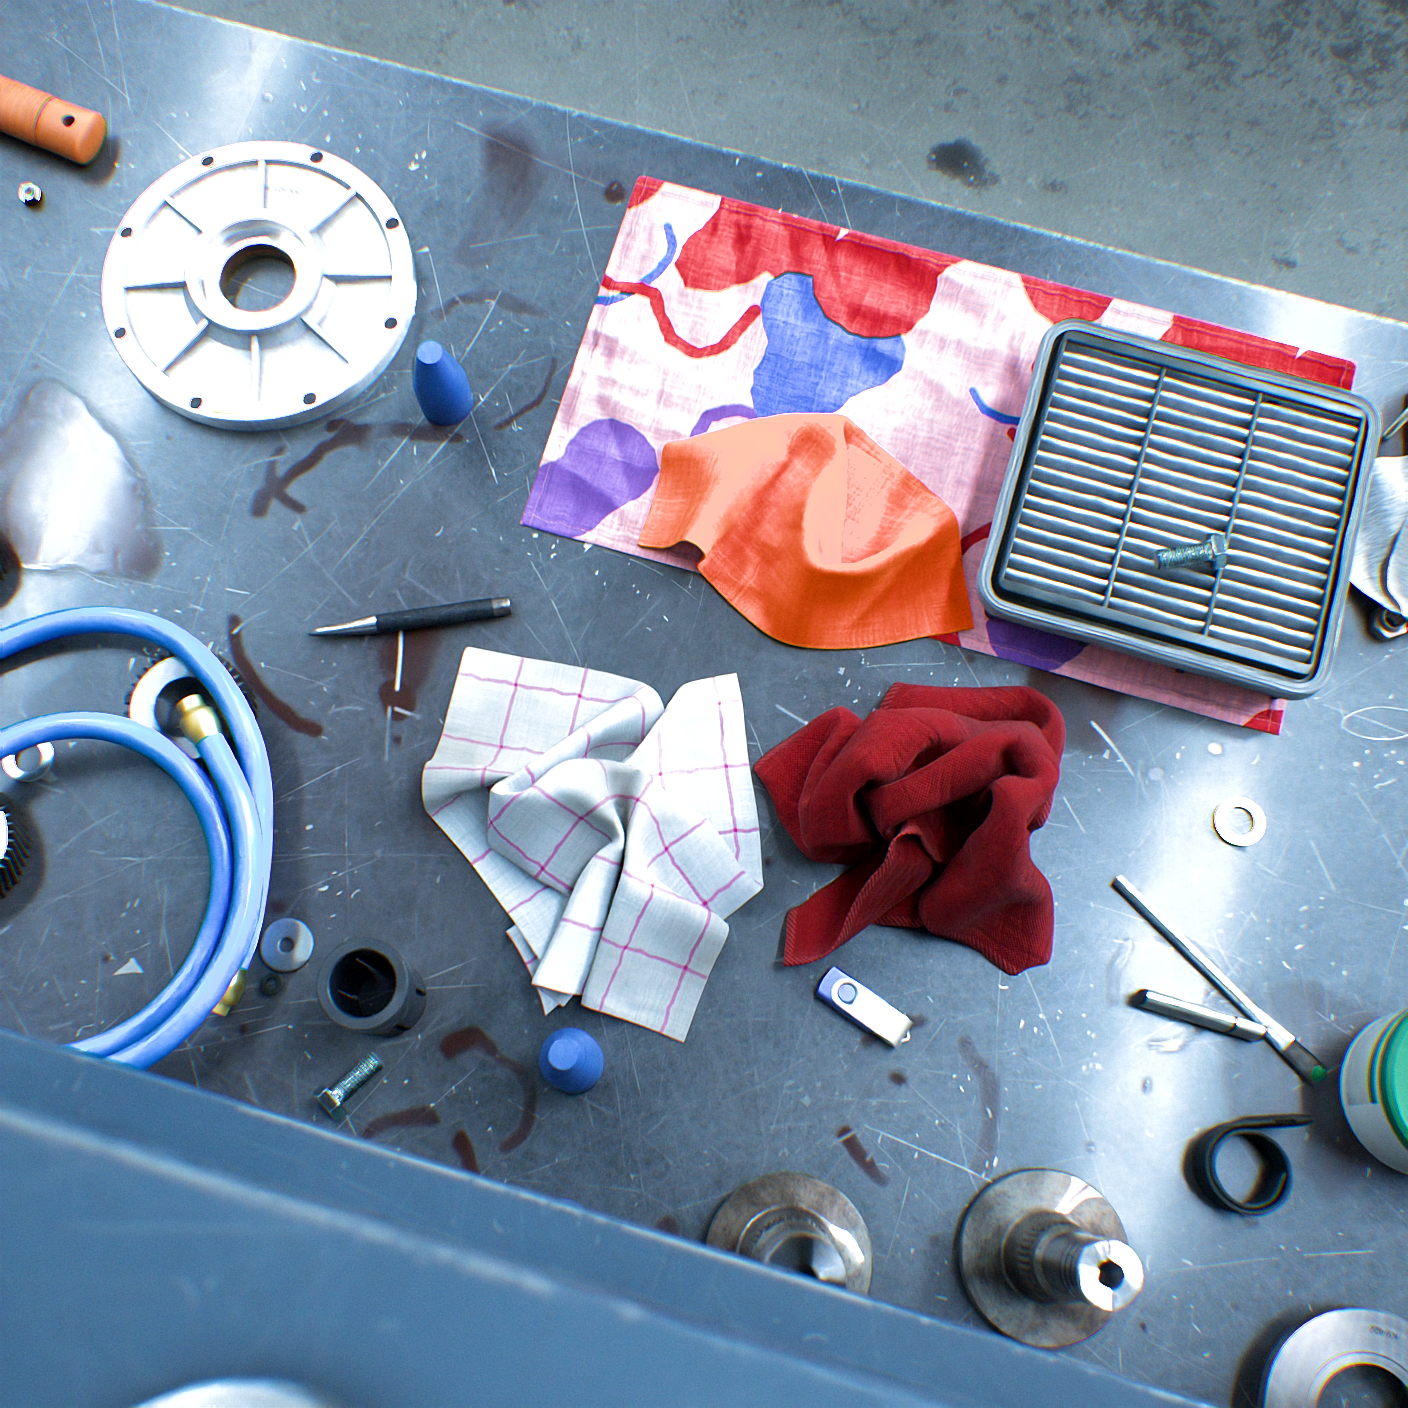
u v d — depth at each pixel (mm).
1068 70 2054
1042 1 2081
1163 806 903
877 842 878
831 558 919
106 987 877
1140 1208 847
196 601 935
